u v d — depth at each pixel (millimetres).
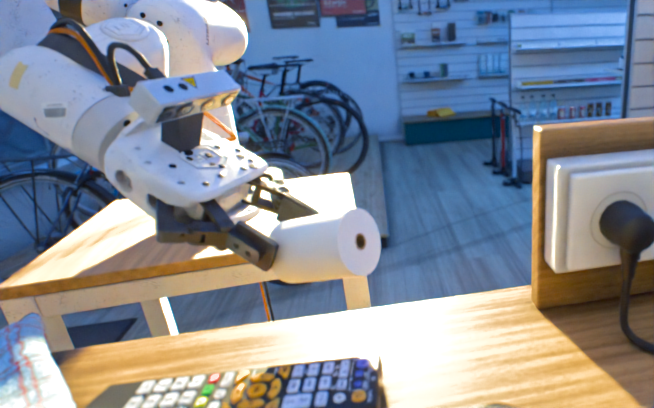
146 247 583
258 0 4840
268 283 2355
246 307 2142
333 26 5074
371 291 2239
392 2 5095
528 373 346
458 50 5414
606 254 373
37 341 349
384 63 5315
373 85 5374
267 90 5159
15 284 501
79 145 384
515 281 2273
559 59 3796
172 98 347
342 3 5010
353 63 5247
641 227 333
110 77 397
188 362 373
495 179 3915
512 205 3297
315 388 311
